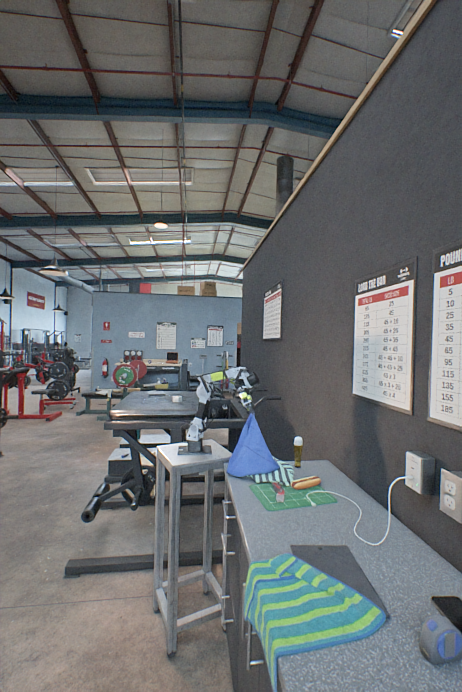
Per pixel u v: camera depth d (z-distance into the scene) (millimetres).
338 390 1597
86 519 2265
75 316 25322
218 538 2462
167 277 23071
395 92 1198
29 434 5029
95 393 6496
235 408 2638
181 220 12748
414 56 1098
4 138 7569
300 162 9012
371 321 1312
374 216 1317
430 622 627
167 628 1535
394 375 1157
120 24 5090
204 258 18822
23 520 2639
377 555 925
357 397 1408
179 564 2129
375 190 1314
